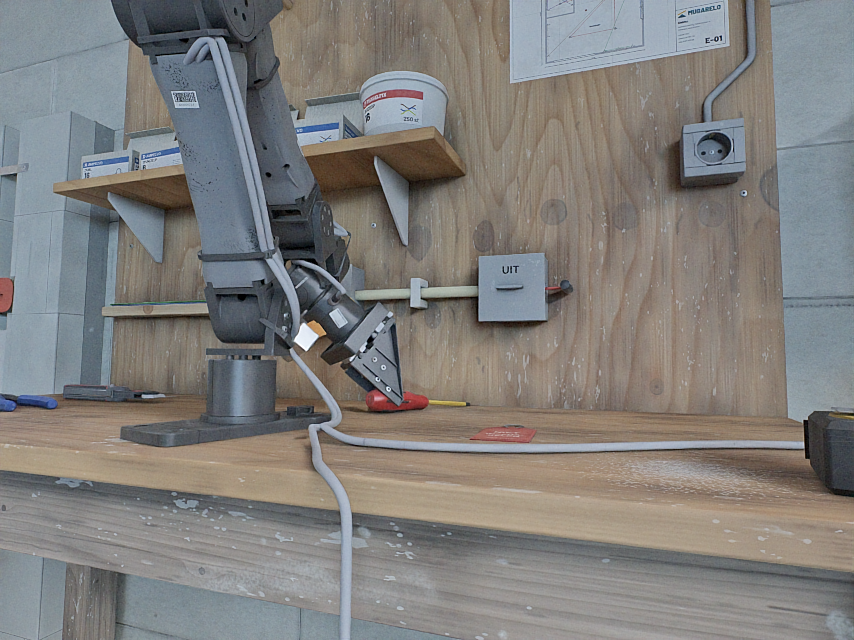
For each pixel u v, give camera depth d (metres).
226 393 0.470
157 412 0.654
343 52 0.934
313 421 0.522
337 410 0.512
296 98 0.961
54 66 1.224
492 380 0.798
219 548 0.389
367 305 0.880
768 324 0.681
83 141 1.070
